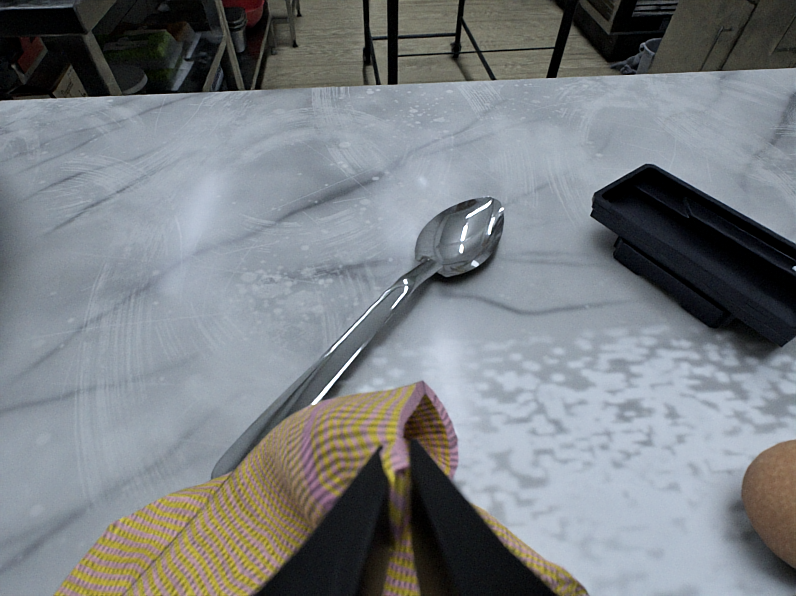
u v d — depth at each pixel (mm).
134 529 151
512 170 291
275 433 142
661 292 226
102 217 264
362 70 2334
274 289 228
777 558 152
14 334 212
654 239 211
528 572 60
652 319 215
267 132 321
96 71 710
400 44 2533
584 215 263
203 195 276
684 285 212
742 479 154
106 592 140
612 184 234
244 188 280
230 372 198
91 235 254
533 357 202
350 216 263
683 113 334
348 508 74
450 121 329
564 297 224
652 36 2293
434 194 276
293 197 275
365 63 2385
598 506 162
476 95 353
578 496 165
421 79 2269
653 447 176
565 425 182
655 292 226
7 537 157
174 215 265
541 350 205
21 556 154
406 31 2647
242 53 2009
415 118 332
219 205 270
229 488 148
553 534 157
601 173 288
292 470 120
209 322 215
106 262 241
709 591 146
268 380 196
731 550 153
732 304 199
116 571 143
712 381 194
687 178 285
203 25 1856
